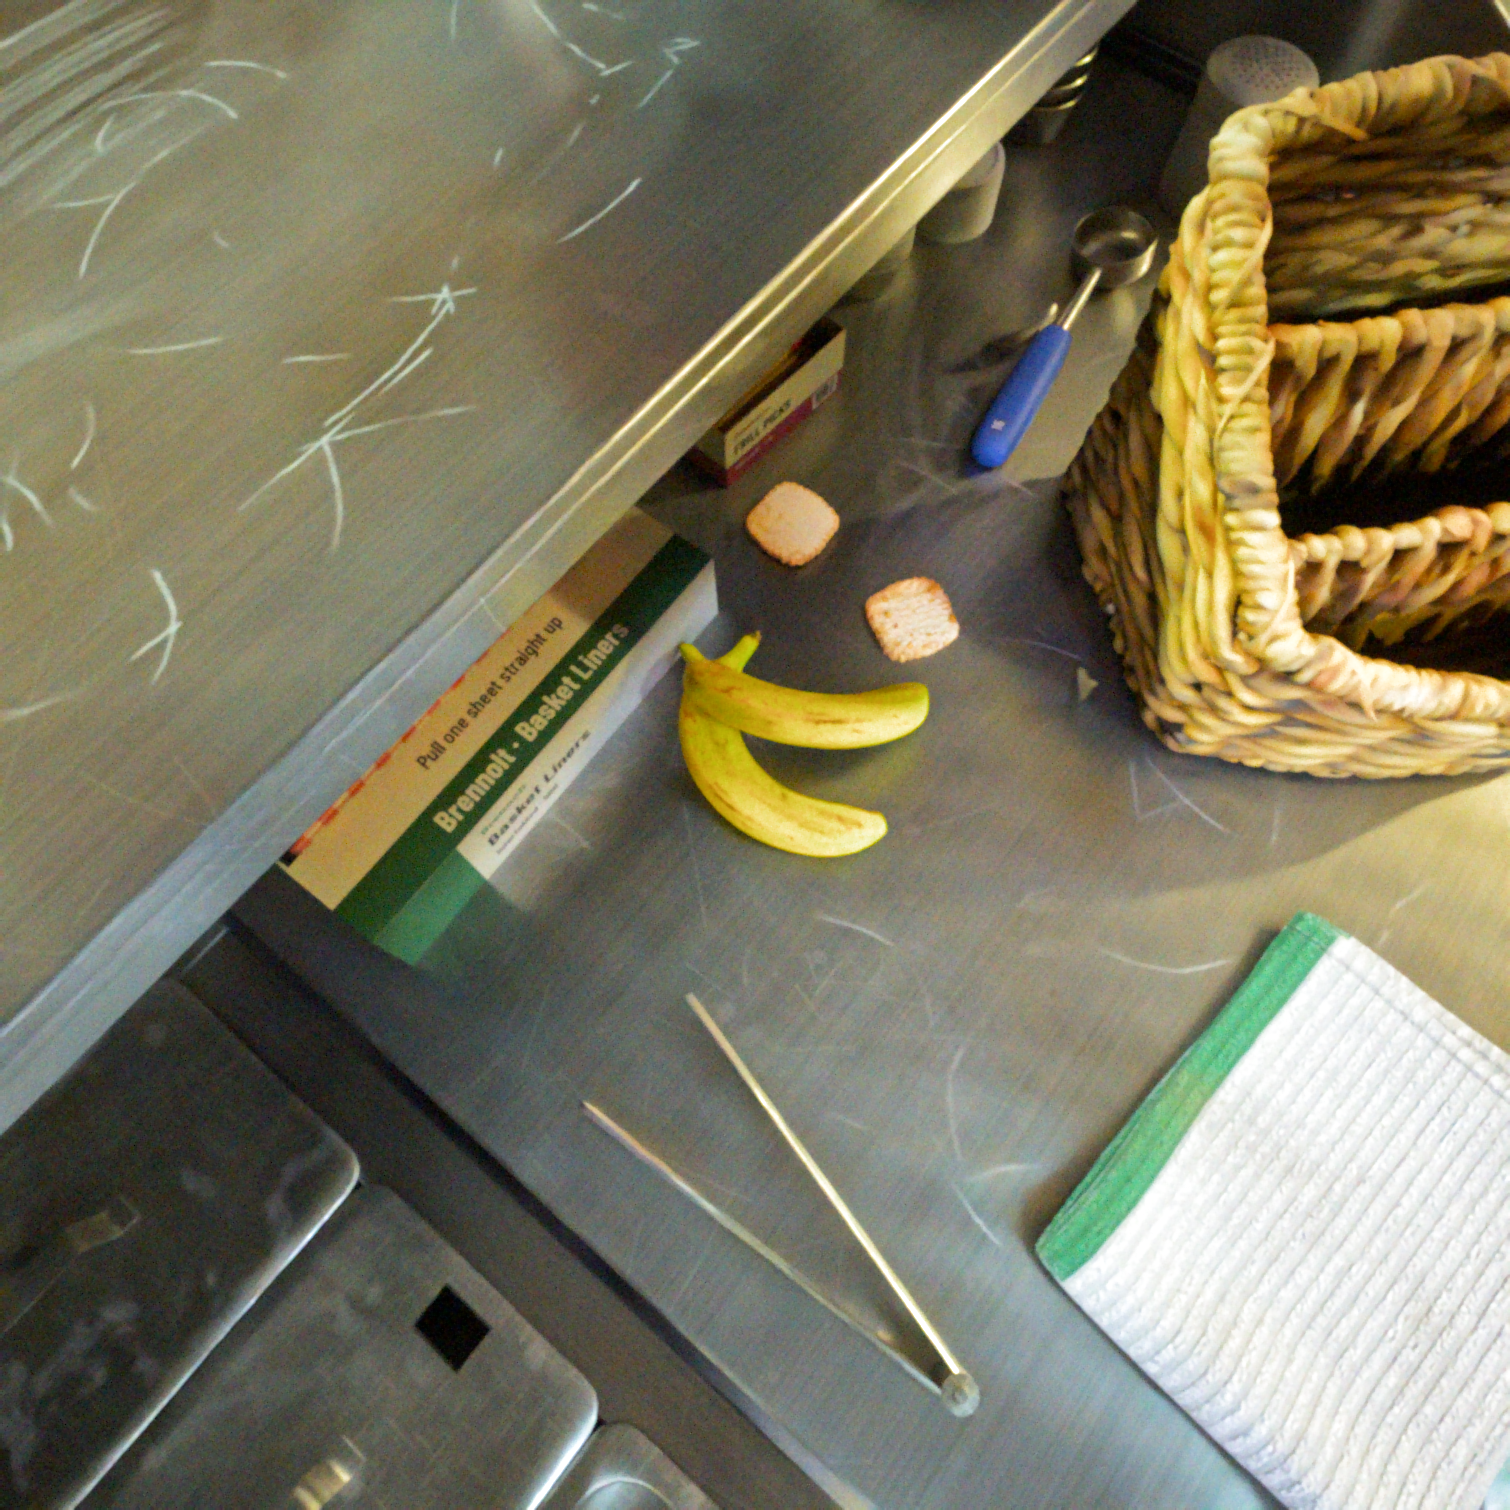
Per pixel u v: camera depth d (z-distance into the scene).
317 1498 0.488
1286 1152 0.504
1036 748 0.598
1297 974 0.535
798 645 0.623
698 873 0.572
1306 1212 0.494
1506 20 0.655
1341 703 0.497
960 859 0.574
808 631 0.627
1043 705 0.608
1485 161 0.469
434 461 0.339
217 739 0.303
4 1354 0.530
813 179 0.384
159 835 0.293
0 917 0.284
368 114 0.398
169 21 0.418
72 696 0.309
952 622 0.617
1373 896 0.565
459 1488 0.508
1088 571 0.622
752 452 0.658
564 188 0.383
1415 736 0.525
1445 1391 0.465
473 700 0.543
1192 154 0.706
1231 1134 0.506
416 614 0.318
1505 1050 0.535
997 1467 0.470
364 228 0.376
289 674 0.311
